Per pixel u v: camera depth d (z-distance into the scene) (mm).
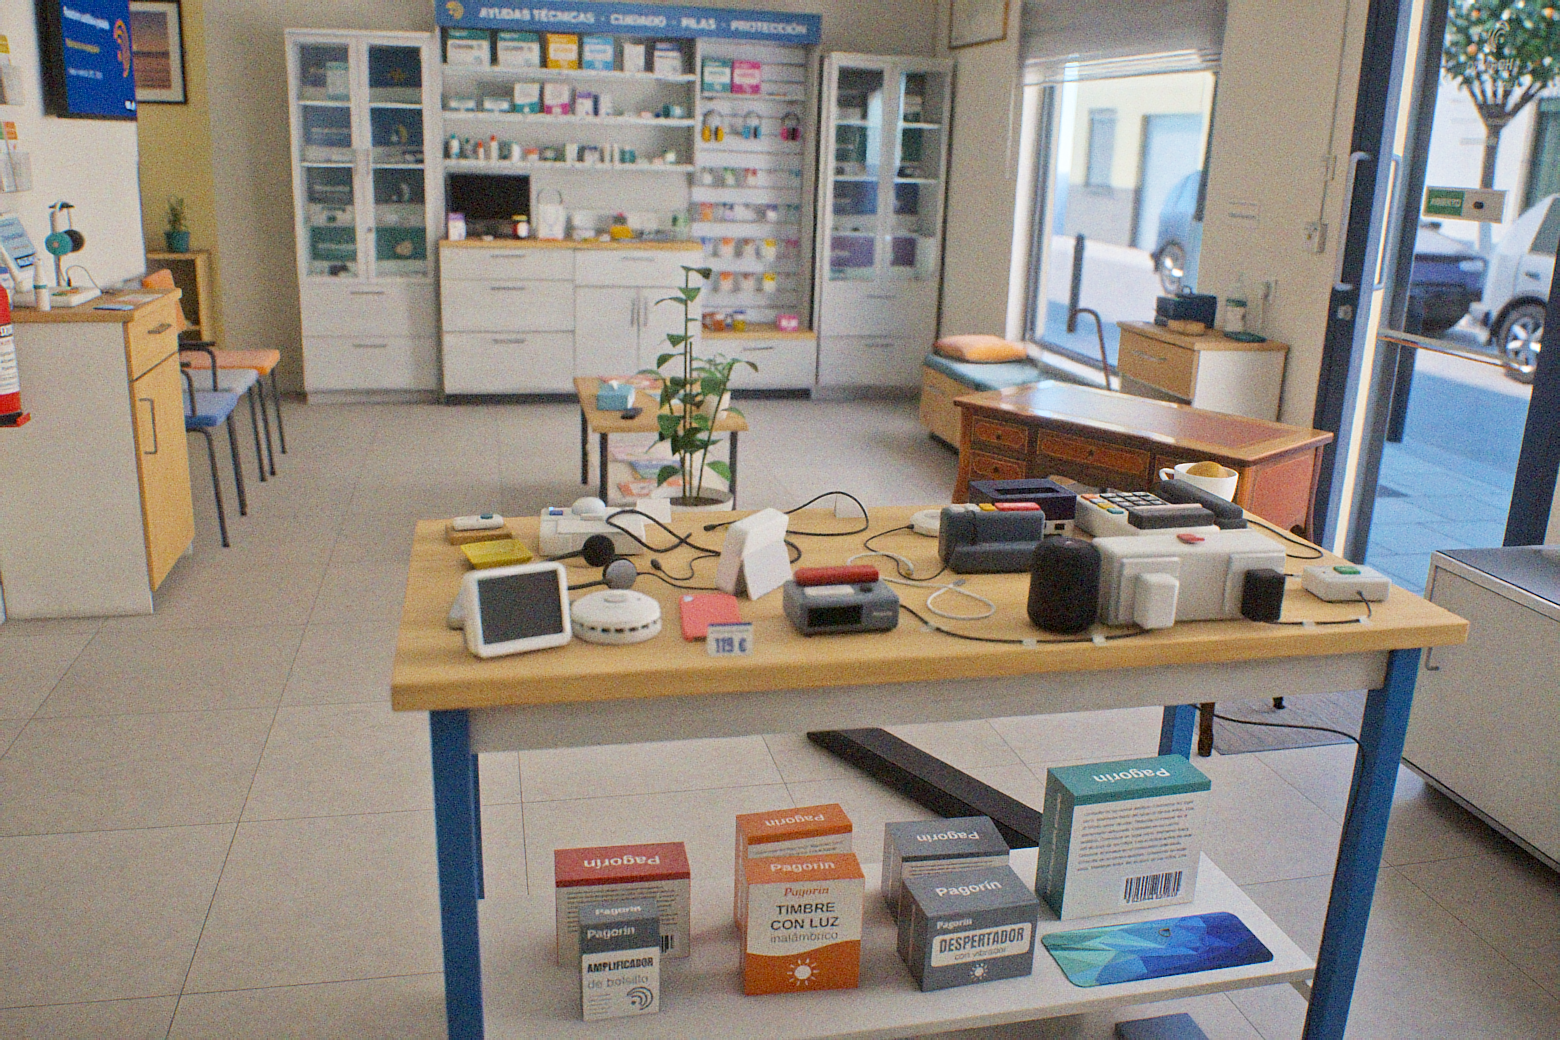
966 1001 1869
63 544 3723
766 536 1713
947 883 1940
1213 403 4269
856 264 7769
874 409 7349
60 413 3621
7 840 2574
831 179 7190
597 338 7024
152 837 2618
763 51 7279
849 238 7714
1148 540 1671
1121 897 2097
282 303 7094
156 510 3866
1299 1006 2224
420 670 1425
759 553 1709
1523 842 2635
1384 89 3771
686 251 7003
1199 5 4688
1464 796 2808
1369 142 3850
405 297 6839
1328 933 1897
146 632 3698
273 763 2959
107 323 3584
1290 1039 2137
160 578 3888
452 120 7003
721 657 1496
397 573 4294
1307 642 1653
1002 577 1820
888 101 7140
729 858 2647
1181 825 2088
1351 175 3844
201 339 7024
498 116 6834
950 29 7226
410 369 6951
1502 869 2686
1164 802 2065
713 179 7418
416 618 1579
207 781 2860
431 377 6989
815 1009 1840
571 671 1440
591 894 1888
